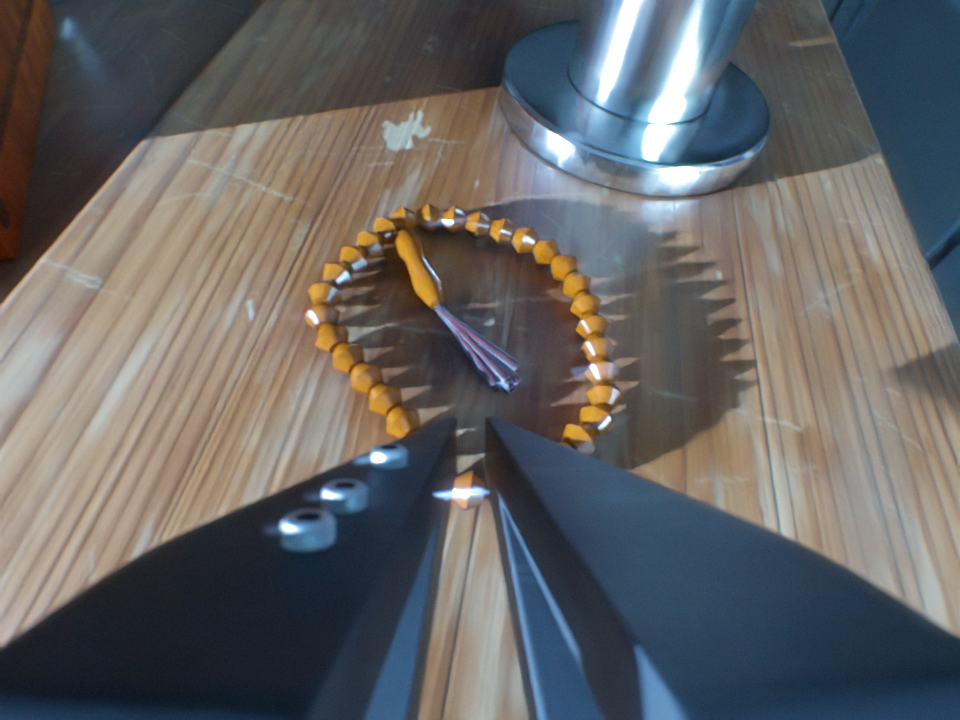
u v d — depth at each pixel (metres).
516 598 0.081
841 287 0.182
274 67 0.215
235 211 0.171
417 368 0.146
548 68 0.213
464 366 0.148
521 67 0.211
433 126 0.205
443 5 0.258
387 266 0.165
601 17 0.186
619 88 0.194
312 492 0.064
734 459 0.142
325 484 0.067
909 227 0.204
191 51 0.278
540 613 0.077
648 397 0.149
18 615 0.106
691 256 0.182
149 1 0.300
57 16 0.283
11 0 0.229
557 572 0.057
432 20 0.249
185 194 0.172
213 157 0.183
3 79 0.210
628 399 0.148
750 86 0.223
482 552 0.122
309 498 0.062
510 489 0.081
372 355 0.147
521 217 0.183
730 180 0.201
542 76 0.209
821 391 0.157
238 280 0.156
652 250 0.181
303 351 0.146
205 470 0.125
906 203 0.937
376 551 0.051
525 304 0.163
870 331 0.172
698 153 0.193
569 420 0.143
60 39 0.272
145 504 0.120
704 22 0.175
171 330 0.145
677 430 0.145
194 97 0.199
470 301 0.161
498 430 0.094
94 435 0.127
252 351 0.144
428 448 0.083
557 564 0.057
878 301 0.180
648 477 0.136
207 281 0.155
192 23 0.293
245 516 0.057
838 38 0.883
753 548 0.050
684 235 0.187
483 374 0.146
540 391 0.147
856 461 0.146
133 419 0.130
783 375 0.159
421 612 0.076
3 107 0.213
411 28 0.243
